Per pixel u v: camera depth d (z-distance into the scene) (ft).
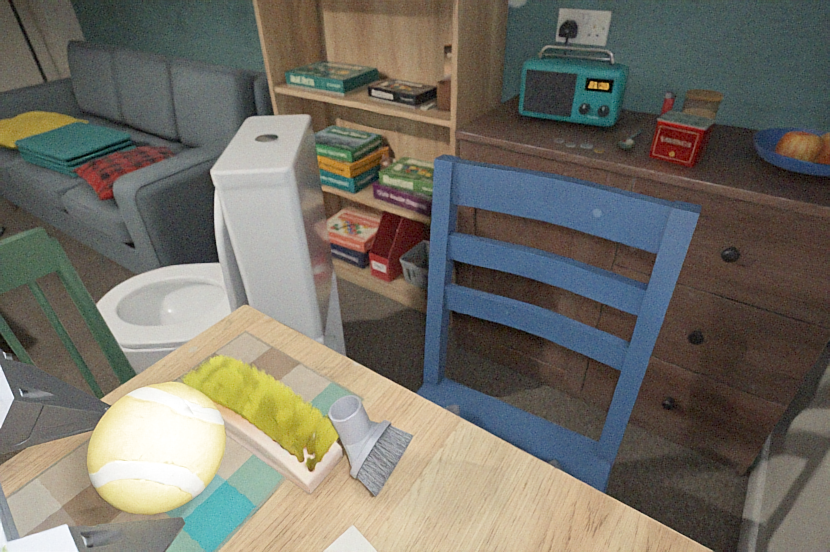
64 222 7.240
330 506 1.760
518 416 3.274
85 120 8.927
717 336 3.890
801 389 4.082
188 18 7.741
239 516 1.736
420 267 6.190
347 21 5.922
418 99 5.053
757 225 3.342
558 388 5.327
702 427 4.385
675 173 3.483
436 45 5.401
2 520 0.656
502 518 1.709
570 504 1.743
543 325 2.890
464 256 2.942
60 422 0.845
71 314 6.640
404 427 2.027
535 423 3.225
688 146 3.496
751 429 4.116
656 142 3.633
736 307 3.693
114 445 0.790
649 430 4.885
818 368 3.841
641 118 4.442
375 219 7.158
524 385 5.425
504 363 5.629
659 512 4.234
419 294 6.329
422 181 5.568
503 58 5.079
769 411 3.946
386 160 6.168
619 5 4.311
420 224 6.737
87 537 0.656
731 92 4.151
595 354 2.762
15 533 0.649
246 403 1.841
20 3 9.317
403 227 6.402
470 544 1.640
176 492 0.816
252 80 6.740
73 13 9.610
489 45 4.759
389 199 5.861
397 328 6.241
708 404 4.236
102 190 5.910
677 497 4.339
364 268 6.821
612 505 1.736
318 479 1.808
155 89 7.490
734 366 3.931
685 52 4.201
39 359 5.954
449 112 4.964
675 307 3.976
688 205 2.231
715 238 3.539
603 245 4.075
